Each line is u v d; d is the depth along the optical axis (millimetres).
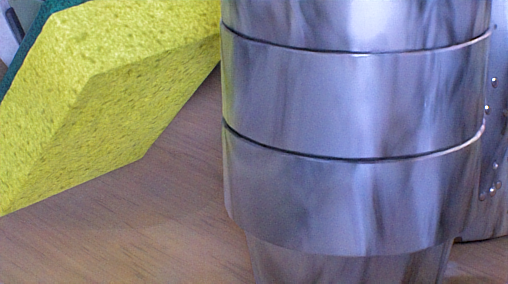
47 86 326
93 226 404
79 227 403
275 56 253
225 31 269
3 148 362
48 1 314
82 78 311
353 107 250
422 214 264
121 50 317
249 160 270
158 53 324
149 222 408
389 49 245
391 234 263
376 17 242
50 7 313
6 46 377
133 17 326
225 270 369
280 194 265
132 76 327
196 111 535
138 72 328
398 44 245
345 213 260
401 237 264
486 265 371
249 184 273
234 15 262
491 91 365
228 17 267
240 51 262
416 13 244
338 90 249
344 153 255
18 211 418
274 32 251
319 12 244
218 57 364
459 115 261
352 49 245
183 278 363
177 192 436
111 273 367
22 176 358
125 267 371
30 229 402
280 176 263
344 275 273
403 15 243
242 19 259
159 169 460
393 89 249
